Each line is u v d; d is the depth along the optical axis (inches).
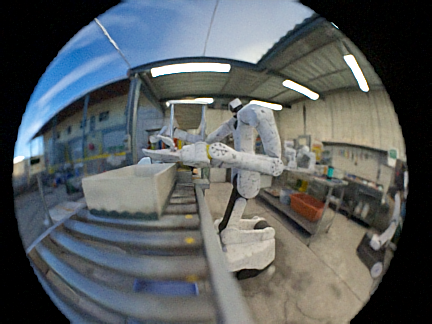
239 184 27.83
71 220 6.45
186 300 3.55
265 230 33.71
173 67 46.51
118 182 8.89
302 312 11.60
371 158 29.96
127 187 9.18
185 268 5.66
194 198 17.30
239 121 23.84
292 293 20.48
